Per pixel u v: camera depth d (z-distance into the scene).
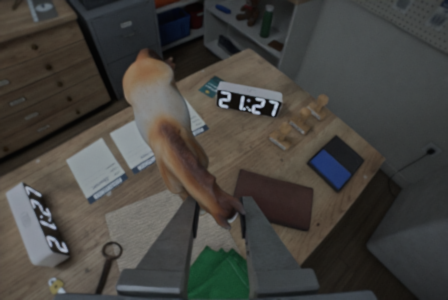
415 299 1.216
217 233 0.486
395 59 1.231
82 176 0.528
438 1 0.949
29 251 0.369
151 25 1.593
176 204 0.513
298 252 0.478
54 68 1.274
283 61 1.601
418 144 1.367
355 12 1.268
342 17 1.346
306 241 0.492
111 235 0.461
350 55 1.444
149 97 0.192
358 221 1.459
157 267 0.107
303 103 0.718
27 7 1.139
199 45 2.332
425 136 1.307
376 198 1.559
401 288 1.242
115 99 1.858
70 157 0.552
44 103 1.369
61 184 0.512
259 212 0.154
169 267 0.108
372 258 1.330
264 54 2.065
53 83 1.328
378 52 1.288
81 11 1.313
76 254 0.435
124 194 0.516
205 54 2.256
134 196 0.516
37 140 1.560
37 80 1.249
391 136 1.499
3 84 1.142
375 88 1.424
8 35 1.011
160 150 0.174
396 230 1.128
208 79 0.740
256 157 0.599
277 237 0.131
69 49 1.263
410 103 1.286
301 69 1.842
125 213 0.490
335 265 1.298
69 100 1.452
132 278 0.097
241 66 0.788
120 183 0.528
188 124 0.205
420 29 1.046
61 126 1.568
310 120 0.682
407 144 1.429
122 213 0.489
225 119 0.657
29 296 0.389
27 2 1.161
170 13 2.236
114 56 1.563
